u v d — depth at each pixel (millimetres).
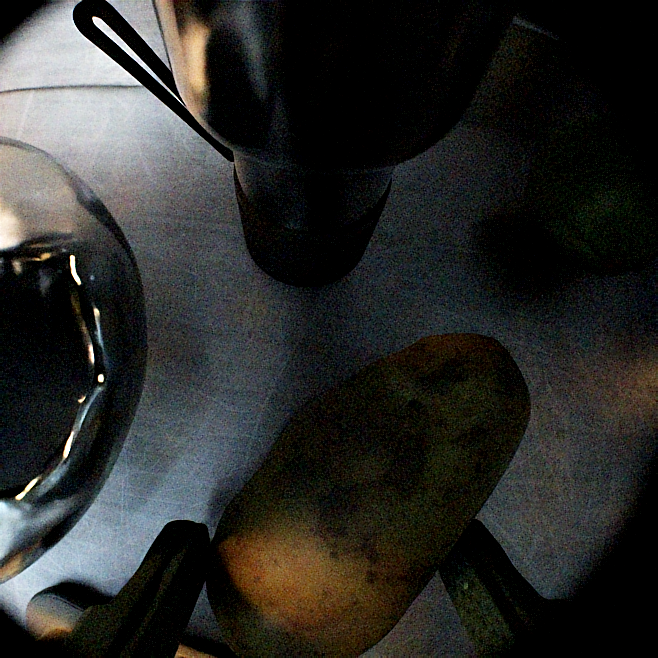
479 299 143
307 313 141
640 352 137
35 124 173
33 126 172
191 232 152
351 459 75
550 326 140
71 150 166
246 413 130
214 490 122
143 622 57
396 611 65
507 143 169
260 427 128
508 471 124
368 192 93
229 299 143
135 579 69
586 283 146
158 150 165
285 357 136
